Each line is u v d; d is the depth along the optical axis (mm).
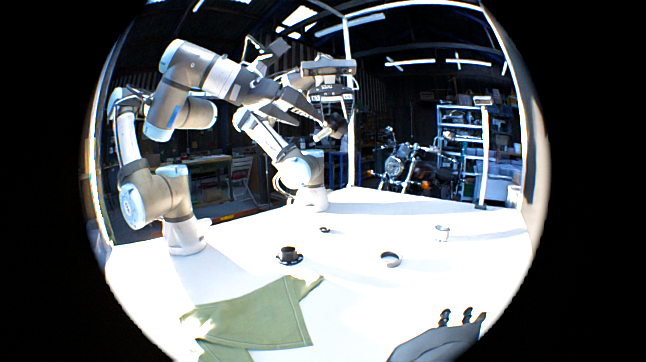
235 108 7037
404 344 85
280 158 613
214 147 6602
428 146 8130
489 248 331
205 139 6314
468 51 5710
